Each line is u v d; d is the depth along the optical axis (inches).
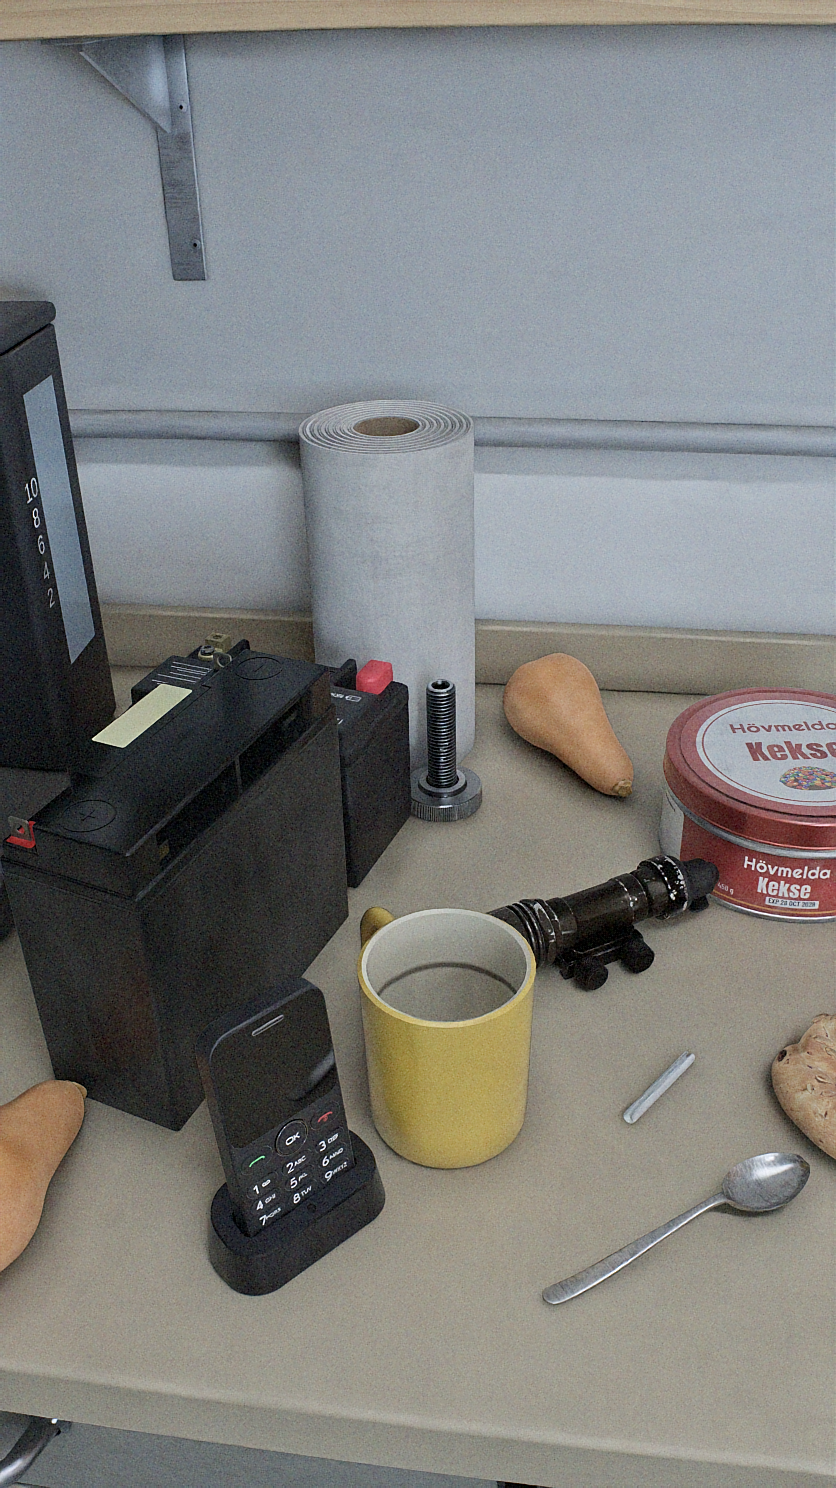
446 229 32.73
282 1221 21.44
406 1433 19.46
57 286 34.95
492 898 30.13
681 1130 24.06
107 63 27.91
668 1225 21.76
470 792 32.98
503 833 32.33
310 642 38.94
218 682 25.76
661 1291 21.13
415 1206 22.74
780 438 33.30
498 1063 22.17
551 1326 20.64
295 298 34.21
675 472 35.19
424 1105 22.45
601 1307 20.91
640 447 34.00
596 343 33.69
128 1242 22.19
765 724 31.17
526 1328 20.62
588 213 32.02
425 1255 21.86
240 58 31.27
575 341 33.74
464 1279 21.44
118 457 37.36
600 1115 24.43
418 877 30.88
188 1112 24.47
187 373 35.73
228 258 33.91
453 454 30.53
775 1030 26.22
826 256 31.71
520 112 31.02
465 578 32.63
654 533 36.20
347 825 29.55
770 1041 25.96
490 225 32.52
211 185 32.98
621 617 37.70
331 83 31.28
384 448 30.20
